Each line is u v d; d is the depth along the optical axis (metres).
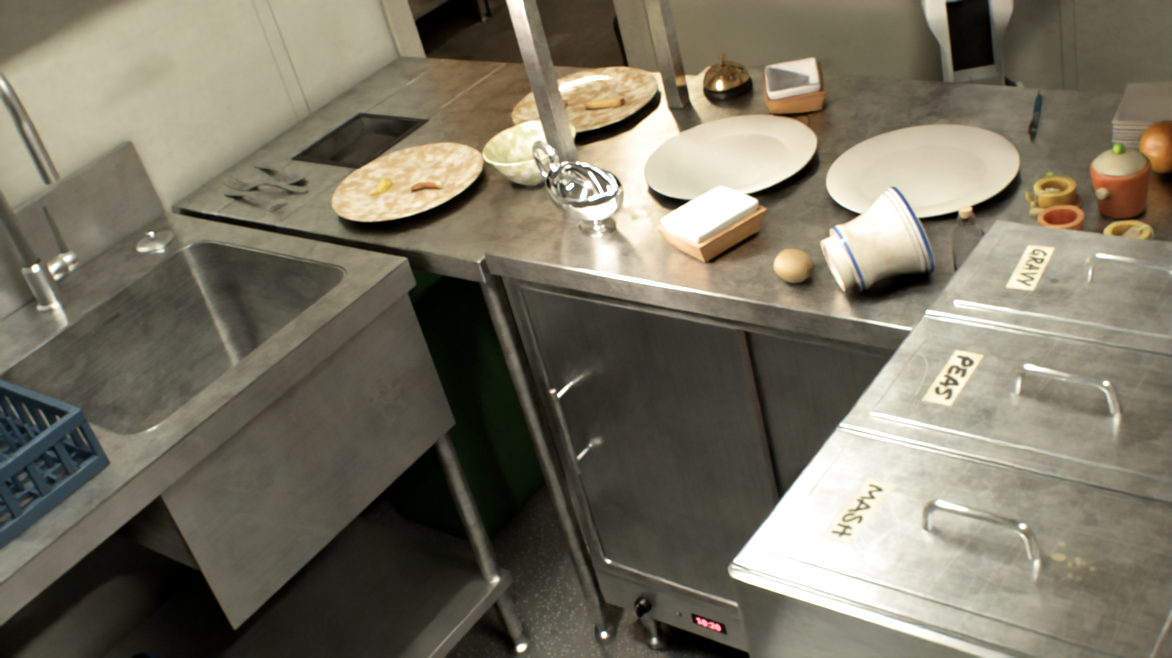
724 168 2.042
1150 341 1.128
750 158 2.050
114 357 2.238
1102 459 1.020
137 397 2.283
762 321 1.741
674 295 1.811
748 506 2.027
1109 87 3.162
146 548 2.573
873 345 1.650
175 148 2.472
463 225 2.138
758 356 1.857
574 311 1.998
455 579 2.472
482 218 2.143
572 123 2.359
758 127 2.123
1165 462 1.001
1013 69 3.283
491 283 2.089
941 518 1.007
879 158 1.957
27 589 1.656
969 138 1.934
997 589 0.936
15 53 2.193
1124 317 1.158
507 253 1.985
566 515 2.356
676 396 1.974
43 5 2.217
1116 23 3.060
